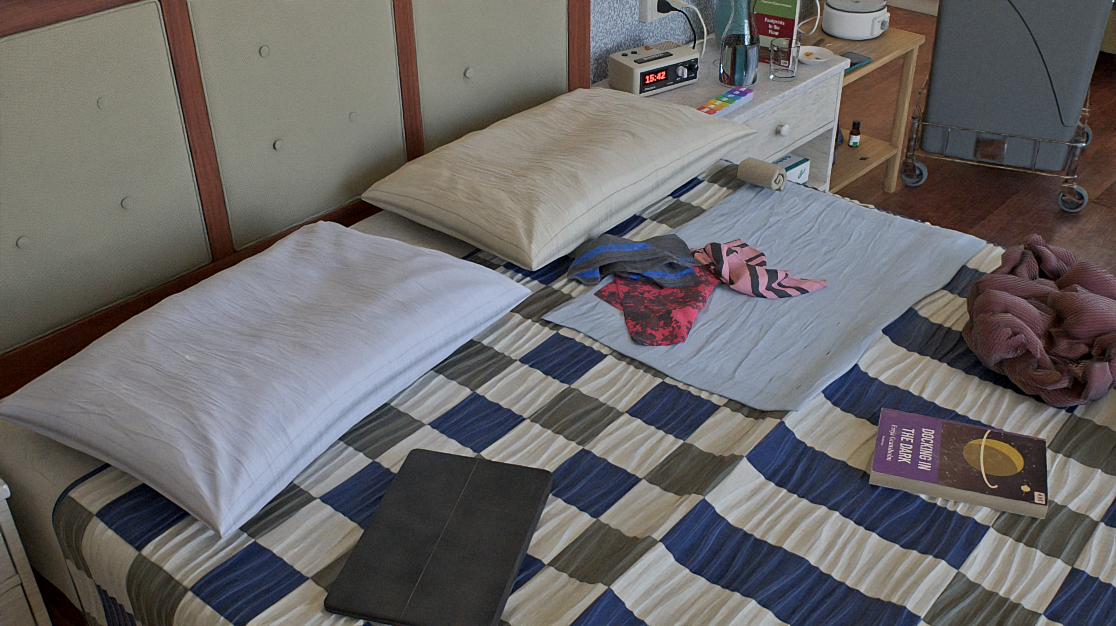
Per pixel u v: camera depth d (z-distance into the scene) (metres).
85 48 1.764
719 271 1.972
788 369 1.767
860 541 1.455
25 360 1.887
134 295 1.997
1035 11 3.139
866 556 1.432
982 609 1.355
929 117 3.427
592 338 1.853
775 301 1.933
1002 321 1.682
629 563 1.398
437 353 1.726
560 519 1.498
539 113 2.329
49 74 1.739
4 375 1.869
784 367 1.772
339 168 2.231
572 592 1.383
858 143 3.430
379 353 1.629
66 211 1.842
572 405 1.704
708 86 2.737
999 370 1.719
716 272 1.980
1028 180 3.573
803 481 1.551
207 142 1.991
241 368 1.547
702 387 1.730
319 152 2.182
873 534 1.463
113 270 1.939
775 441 1.602
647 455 1.604
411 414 1.689
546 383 1.752
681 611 1.361
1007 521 1.484
